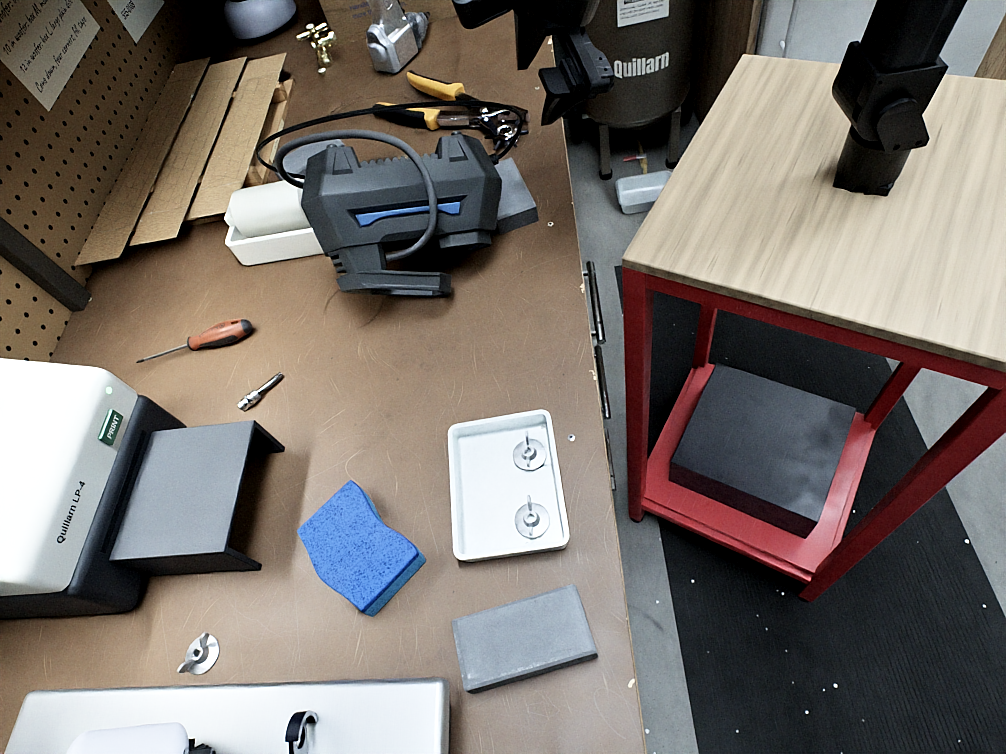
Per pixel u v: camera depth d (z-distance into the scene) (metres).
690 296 0.652
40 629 0.551
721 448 1.173
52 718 0.430
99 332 0.763
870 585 1.211
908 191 0.624
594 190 2.008
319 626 0.498
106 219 0.838
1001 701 1.071
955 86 0.692
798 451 1.138
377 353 0.646
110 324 0.767
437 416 0.586
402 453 0.571
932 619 1.158
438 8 1.003
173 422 0.605
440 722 0.377
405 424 0.589
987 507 1.245
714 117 0.751
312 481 0.576
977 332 0.525
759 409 1.200
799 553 1.134
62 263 0.789
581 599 0.466
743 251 0.627
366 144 0.864
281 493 0.576
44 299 0.756
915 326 0.541
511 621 0.444
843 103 0.574
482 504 0.525
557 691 0.435
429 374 0.616
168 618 0.530
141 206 0.837
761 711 1.135
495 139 0.797
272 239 0.728
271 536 0.553
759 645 1.195
